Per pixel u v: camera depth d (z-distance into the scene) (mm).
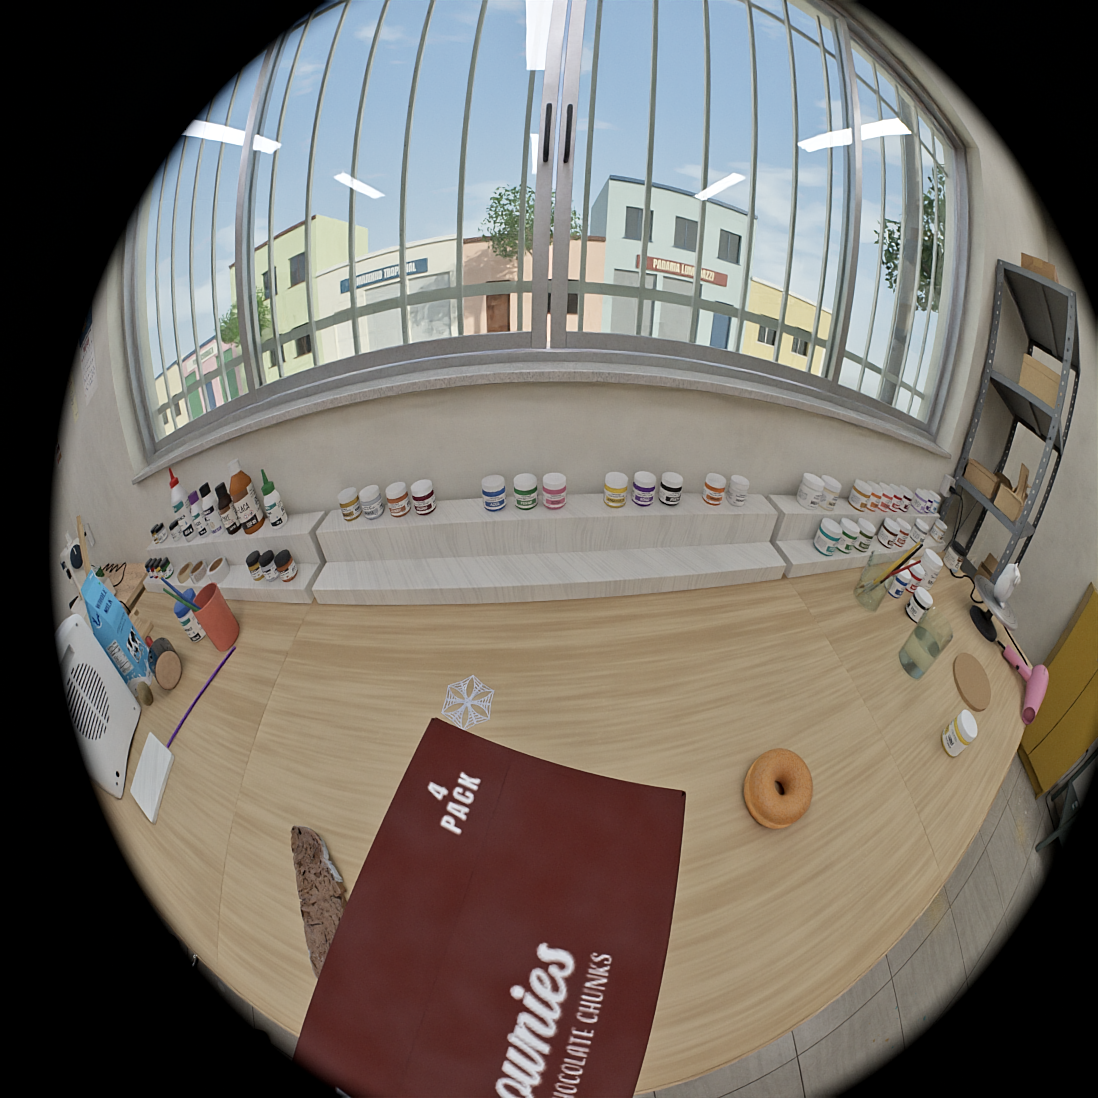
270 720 298
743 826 286
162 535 384
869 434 649
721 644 499
